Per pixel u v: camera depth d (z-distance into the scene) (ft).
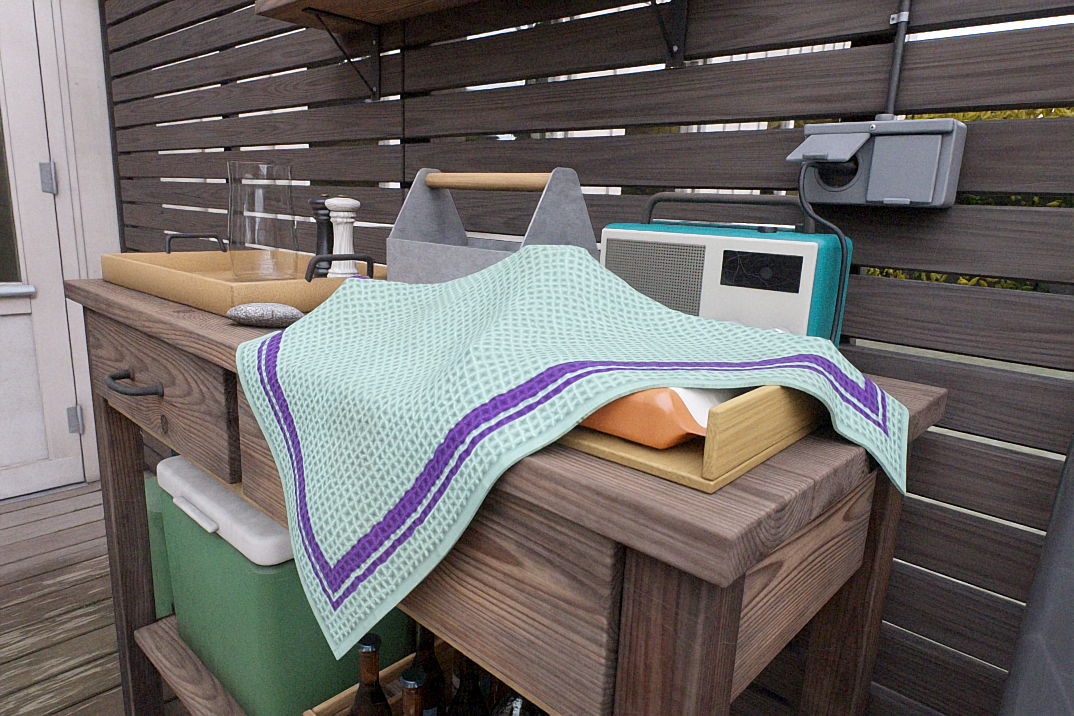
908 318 2.316
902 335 2.336
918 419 1.928
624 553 1.363
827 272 2.000
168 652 3.874
